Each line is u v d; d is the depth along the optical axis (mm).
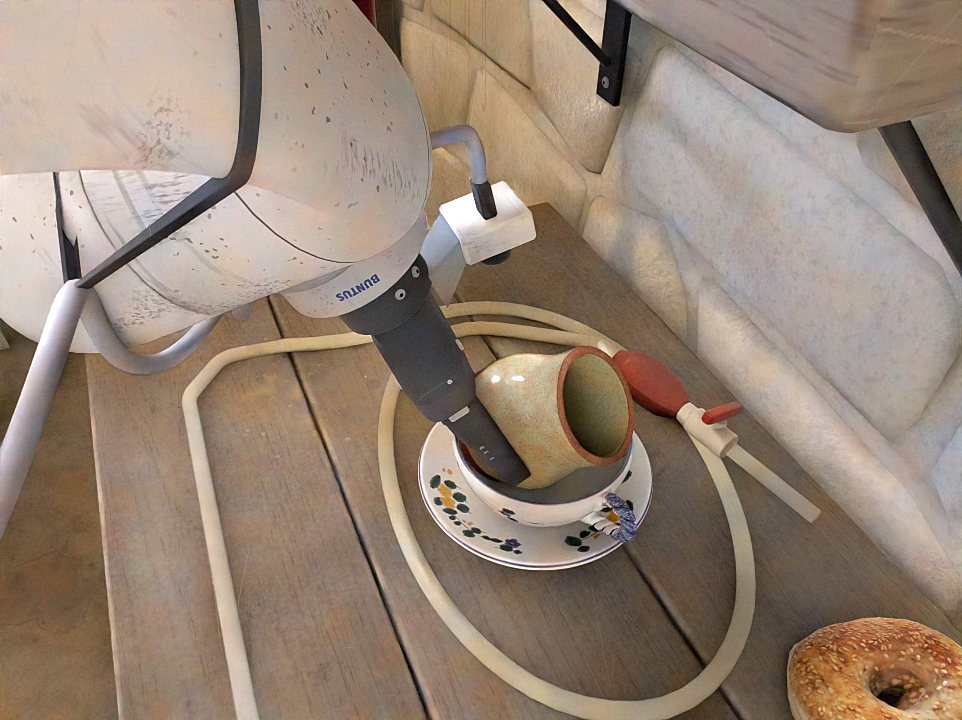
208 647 423
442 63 967
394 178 198
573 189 736
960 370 408
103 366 588
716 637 430
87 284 199
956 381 412
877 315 441
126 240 205
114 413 552
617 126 648
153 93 132
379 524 484
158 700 402
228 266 210
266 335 616
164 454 525
